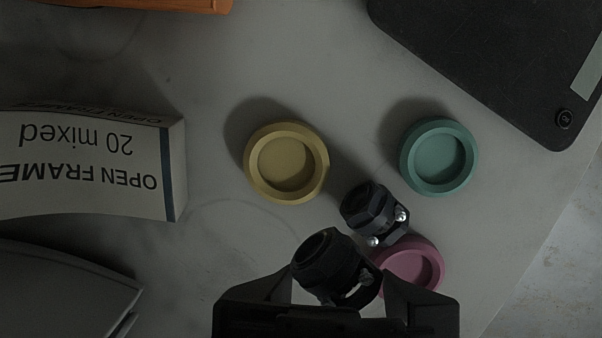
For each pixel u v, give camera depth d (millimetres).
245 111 284
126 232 241
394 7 307
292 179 283
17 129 194
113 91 249
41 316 188
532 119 339
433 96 331
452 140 324
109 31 251
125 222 242
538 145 359
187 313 249
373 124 315
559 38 351
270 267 278
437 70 316
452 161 323
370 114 314
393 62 323
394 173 317
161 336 241
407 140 306
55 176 199
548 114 344
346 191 304
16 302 190
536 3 346
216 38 281
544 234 357
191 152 267
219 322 119
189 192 263
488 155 344
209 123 274
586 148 376
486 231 339
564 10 355
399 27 308
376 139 314
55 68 233
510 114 333
